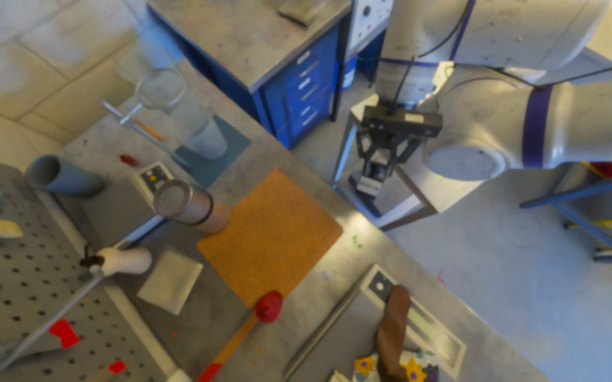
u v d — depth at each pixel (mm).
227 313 606
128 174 658
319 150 1730
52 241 569
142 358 509
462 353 536
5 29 748
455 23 304
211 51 868
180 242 662
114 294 619
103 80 1042
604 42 1014
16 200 582
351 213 676
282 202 686
